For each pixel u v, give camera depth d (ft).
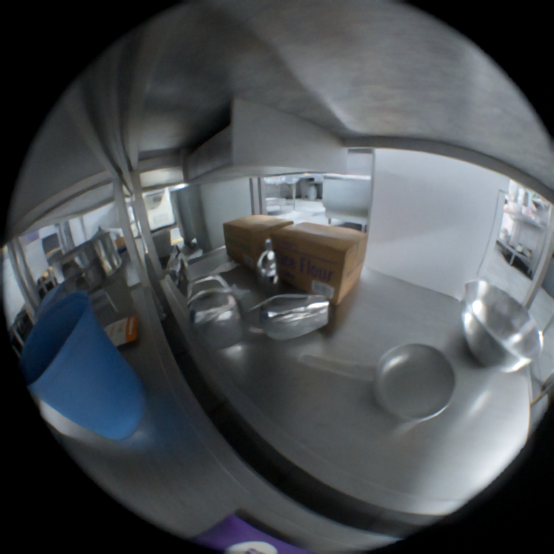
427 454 0.382
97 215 6.241
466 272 1.758
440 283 2.111
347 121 1.207
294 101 0.870
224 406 1.339
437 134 0.897
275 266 1.554
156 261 2.106
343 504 0.411
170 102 0.540
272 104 0.907
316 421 0.764
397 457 0.449
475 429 0.329
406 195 1.991
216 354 1.202
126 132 0.612
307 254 1.726
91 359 0.376
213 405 1.329
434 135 0.947
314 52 0.328
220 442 0.607
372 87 0.556
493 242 1.312
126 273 2.446
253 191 3.403
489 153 0.634
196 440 0.581
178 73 0.311
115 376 0.518
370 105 0.799
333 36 0.205
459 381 0.739
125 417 0.441
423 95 0.445
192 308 0.992
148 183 3.581
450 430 0.447
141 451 0.353
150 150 1.239
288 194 20.006
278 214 10.374
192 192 3.316
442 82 0.247
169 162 1.765
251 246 2.208
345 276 1.606
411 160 1.714
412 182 1.853
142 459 0.303
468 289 1.175
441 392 0.731
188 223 4.915
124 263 2.902
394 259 2.500
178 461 0.412
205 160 1.351
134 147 0.747
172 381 0.920
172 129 0.953
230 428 1.131
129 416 0.476
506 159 0.482
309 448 0.611
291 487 0.629
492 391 0.486
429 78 0.273
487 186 1.107
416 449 0.448
